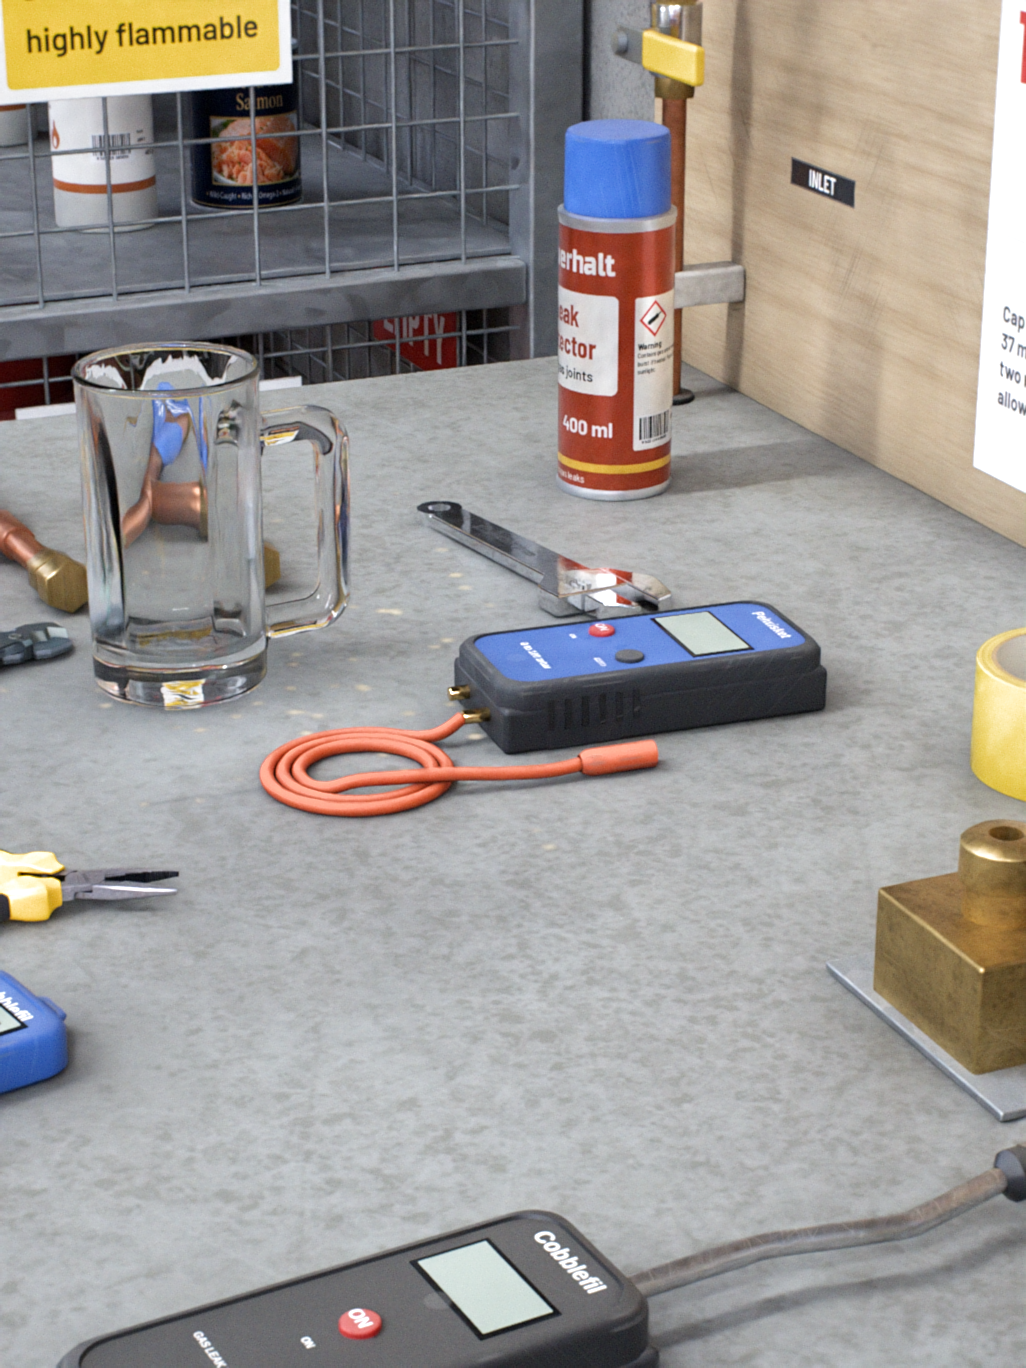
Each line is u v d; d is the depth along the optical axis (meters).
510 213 1.990
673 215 1.524
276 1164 0.926
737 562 1.470
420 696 1.300
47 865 1.104
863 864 1.135
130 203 2.033
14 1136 0.942
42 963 1.057
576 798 1.195
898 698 1.297
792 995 1.033
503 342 2.157
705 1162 0.927
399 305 1.947
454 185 2.200
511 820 1.174
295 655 1.348
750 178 1.707
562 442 1.571
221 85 1.851
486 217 2.082
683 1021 1.015
